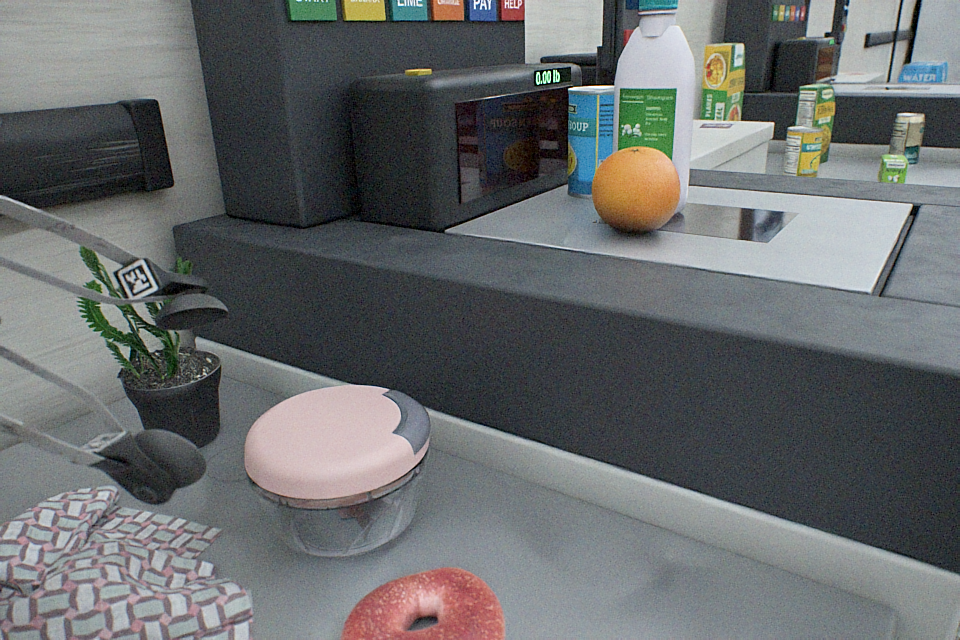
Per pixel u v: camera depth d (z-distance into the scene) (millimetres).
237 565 473
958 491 382
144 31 680
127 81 675
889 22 5220
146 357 586
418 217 675
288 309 653
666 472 481
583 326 481
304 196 674
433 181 655
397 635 379
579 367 493
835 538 431
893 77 6087
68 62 629
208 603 417
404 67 757
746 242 596
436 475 564
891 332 412
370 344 606
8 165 579
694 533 485
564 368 501
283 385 696
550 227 663
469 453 582
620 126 679
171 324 425
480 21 853
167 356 596
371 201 703
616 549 476
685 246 590
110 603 398
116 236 693
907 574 412
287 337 668
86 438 635
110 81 662
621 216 604
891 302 457
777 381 418
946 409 372
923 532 399
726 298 473
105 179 649
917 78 4883
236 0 633
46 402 666
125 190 678
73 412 689
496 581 452
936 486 387
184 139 735
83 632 390
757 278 517
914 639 422
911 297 464
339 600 441
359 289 592
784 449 429
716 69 1659
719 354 433
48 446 319
